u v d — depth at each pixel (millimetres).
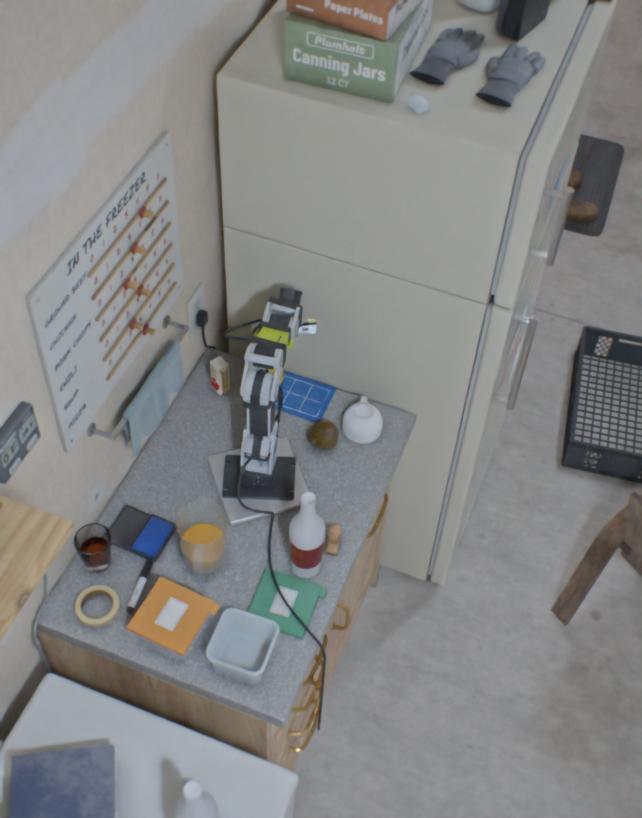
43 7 1674
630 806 3056
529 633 3402
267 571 2448
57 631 2341
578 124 2667
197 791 1841
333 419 2766
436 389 2763
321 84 2271
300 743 2912
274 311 2779
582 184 4908
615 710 3245
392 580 3505
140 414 2432
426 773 3091
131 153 2124
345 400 2810
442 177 2263
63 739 2176
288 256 2611
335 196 2414
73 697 2236
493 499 3737
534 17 2436
